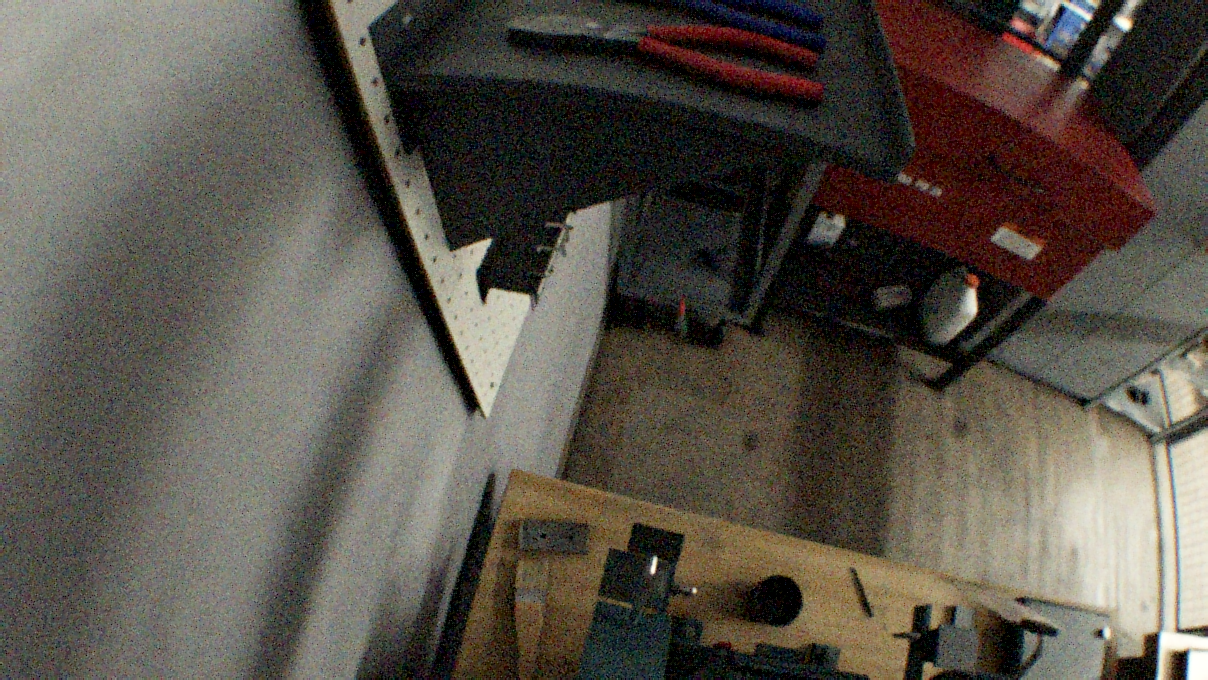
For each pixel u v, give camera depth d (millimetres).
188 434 188
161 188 134
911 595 699
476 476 685
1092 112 811
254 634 262
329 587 350
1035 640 631
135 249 133
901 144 197
